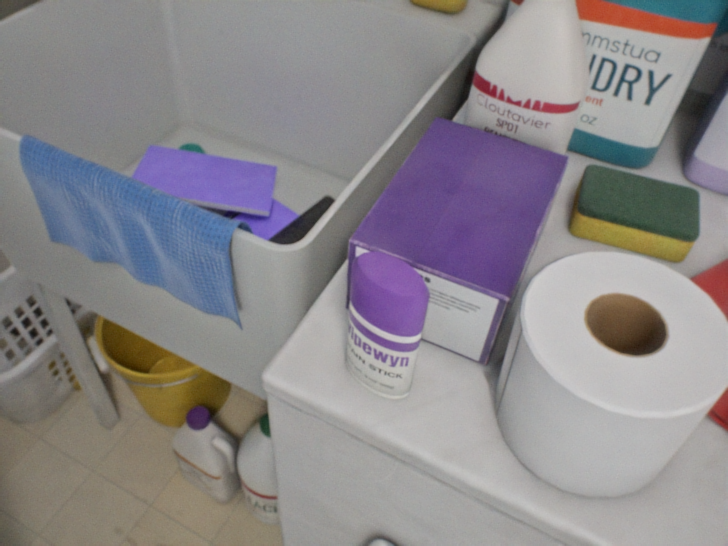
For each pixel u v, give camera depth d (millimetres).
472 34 888
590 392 319
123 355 1385
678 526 378
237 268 655
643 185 541
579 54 475
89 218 712
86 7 978
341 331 467
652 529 377
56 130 1006
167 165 1089
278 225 1078
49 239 849
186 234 631
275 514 1230
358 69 1013
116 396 1463
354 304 387
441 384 439
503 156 492
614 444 334
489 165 484
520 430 383
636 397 316
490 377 444
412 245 425
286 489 562
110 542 1246
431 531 470
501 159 489
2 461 1350
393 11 927
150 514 1285
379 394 429
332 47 1011
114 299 885
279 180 1172
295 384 436
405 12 928
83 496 1305
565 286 364
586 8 528
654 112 558
